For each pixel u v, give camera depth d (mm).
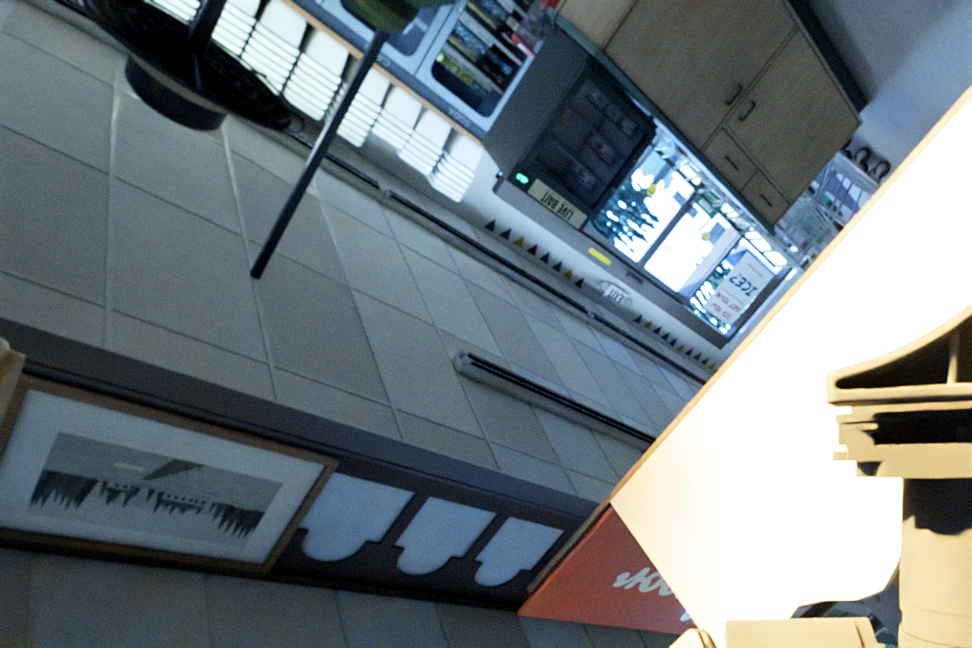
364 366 3671
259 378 2984
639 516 633
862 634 238
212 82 1236
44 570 2644
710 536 578
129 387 2422
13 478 2401
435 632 3906
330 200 4976
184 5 4604
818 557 512
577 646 4764
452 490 3478
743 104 3556
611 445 5425
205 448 2666
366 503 3319
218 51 1385
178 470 2680
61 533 2640
